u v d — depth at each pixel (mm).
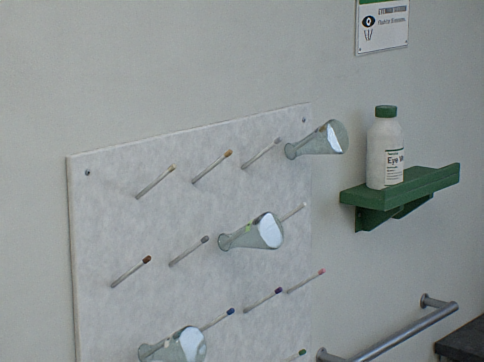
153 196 1582
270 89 1797
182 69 1616
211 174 1682
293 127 1839
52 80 1417
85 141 1479
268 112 1778
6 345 1421
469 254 2491
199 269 1693
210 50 1661
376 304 2184
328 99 1939
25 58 1376
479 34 2367
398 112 2143
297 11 1825
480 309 2580
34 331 1456
